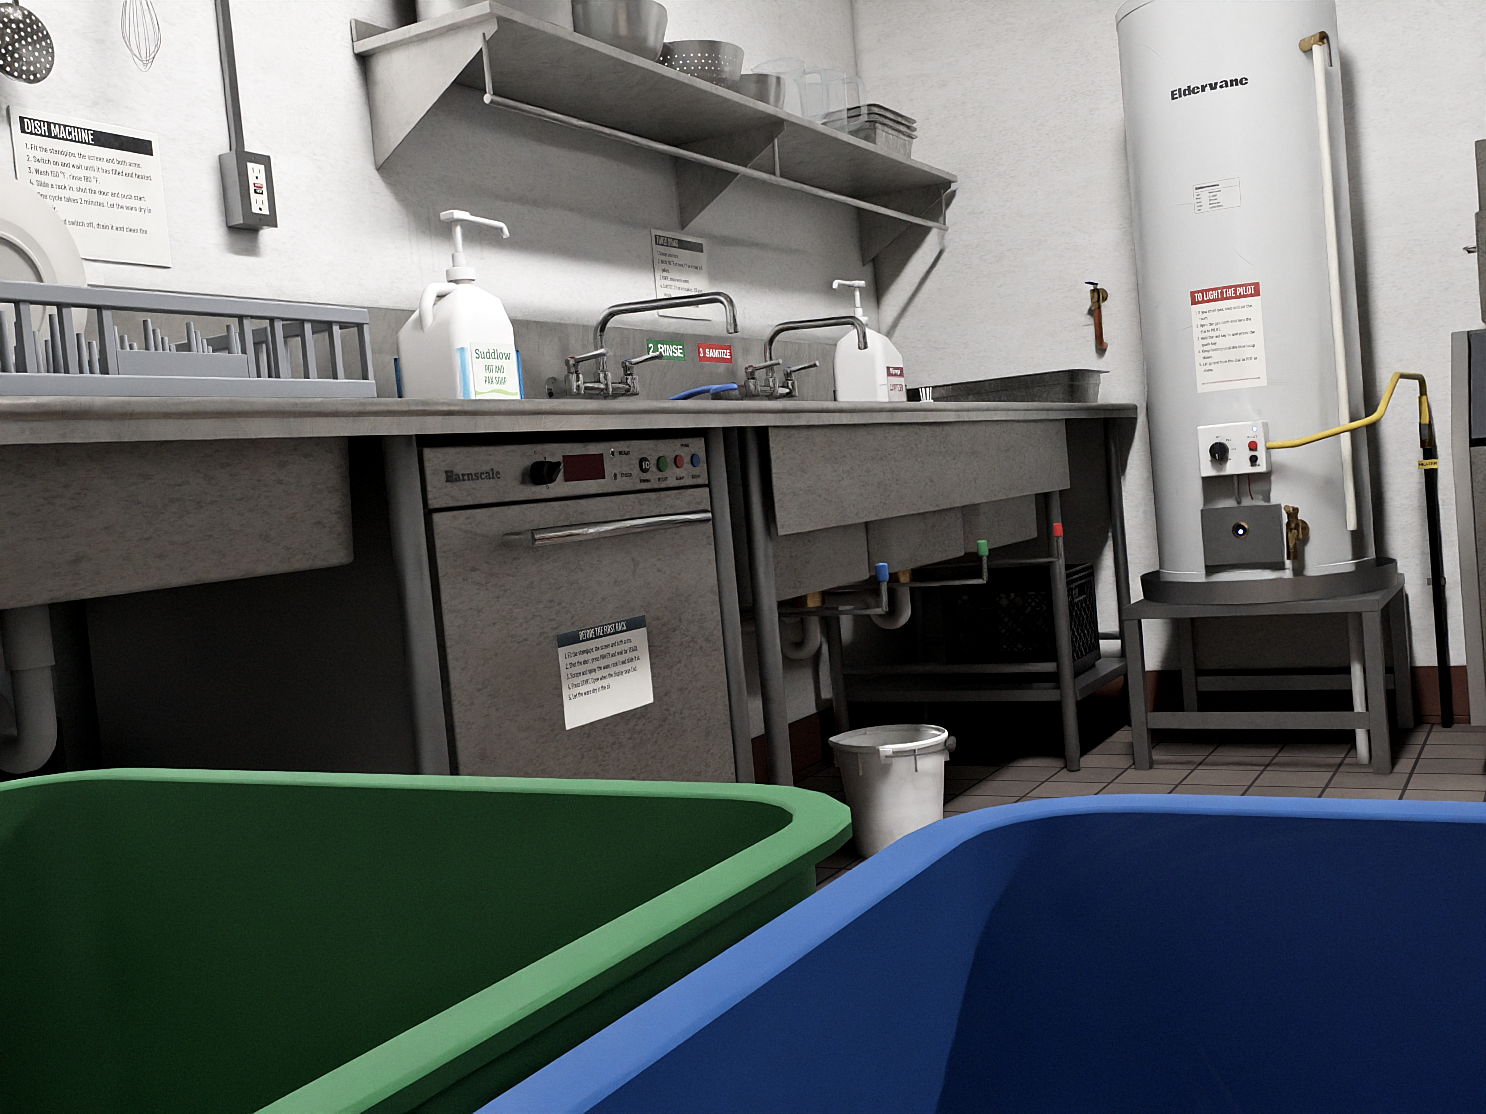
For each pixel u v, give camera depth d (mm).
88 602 1942
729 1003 194
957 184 4310
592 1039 184
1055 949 279
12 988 420
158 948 417
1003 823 276
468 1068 187
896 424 2690
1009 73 4205
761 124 3351
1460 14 3635
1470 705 3159
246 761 1819
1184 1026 274
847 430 2507
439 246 2739
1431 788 3132
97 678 1946
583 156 3161
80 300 1287
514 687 1746
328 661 1735
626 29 2844
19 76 1939
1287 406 3387
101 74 2122
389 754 1700
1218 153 3387
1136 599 4157
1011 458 3228
